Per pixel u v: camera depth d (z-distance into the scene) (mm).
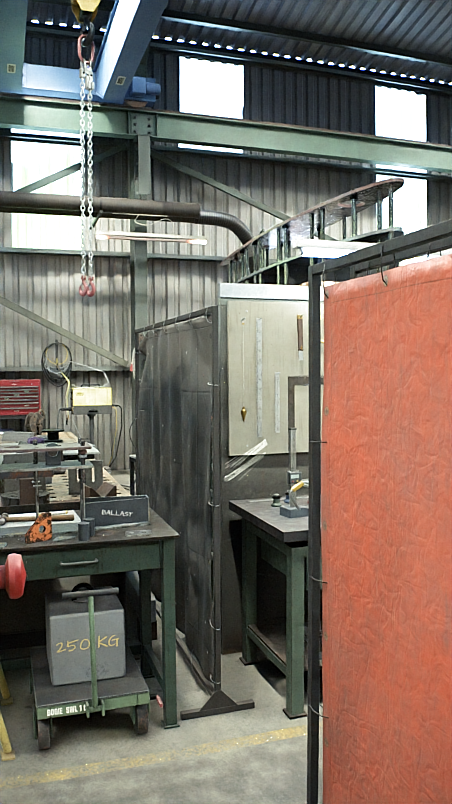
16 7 6077
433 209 11808
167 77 10216
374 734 1526
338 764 1694
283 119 10888
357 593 1582
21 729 2814
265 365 3537
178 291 10454
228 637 3584
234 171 10659
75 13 5913
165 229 10346
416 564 1336
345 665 1640
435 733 1293
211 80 10480
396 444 1406
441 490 1263
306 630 3325
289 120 10878
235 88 10610
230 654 3588
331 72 10867
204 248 10528
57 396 9948
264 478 3611
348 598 1620
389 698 1454
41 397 9837
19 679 3285
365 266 1648
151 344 4082
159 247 10296
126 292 10207
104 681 2795
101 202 8855
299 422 3612
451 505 1240
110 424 10181
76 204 8767
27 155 9663
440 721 1280
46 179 9393
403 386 1368
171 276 10376
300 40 10159
